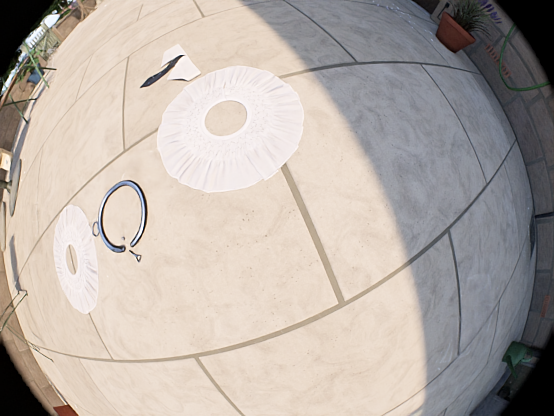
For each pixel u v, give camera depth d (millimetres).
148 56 363
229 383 267
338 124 330
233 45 358
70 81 383
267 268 298
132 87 346
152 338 275
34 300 249
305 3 400
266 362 276
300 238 305
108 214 305
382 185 315
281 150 320
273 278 296
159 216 306
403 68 362
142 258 296
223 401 258
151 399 245
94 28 492
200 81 338
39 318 237
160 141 322
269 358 277
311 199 311
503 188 324
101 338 266
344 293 292
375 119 333
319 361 276
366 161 321
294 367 274
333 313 289
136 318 280
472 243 301
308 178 316
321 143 324
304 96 337
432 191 316
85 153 324
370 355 275
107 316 276
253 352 279
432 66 375
